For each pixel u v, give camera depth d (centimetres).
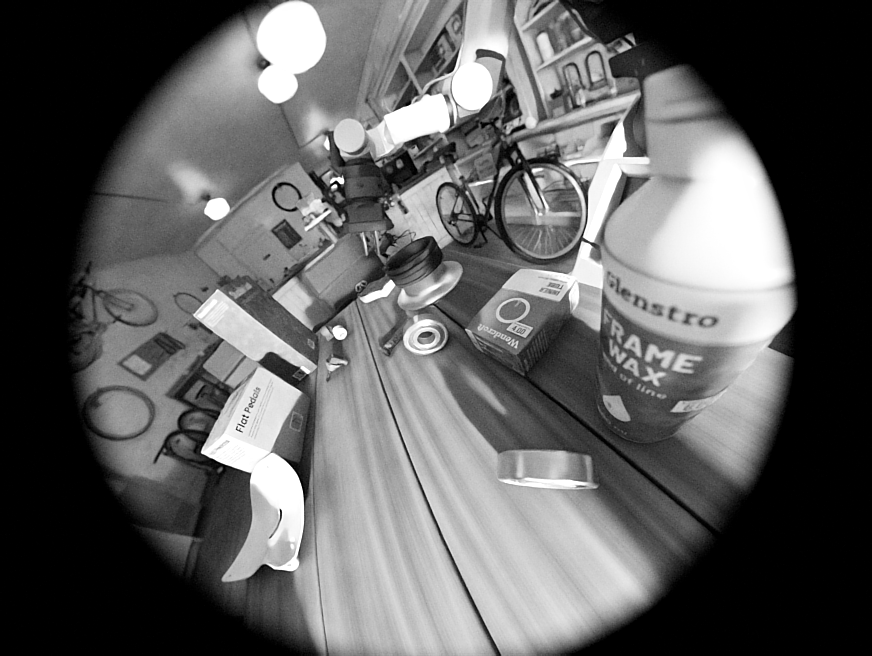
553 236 155.7
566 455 9.3
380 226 46.4
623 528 8.6
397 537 14.5
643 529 8.0
